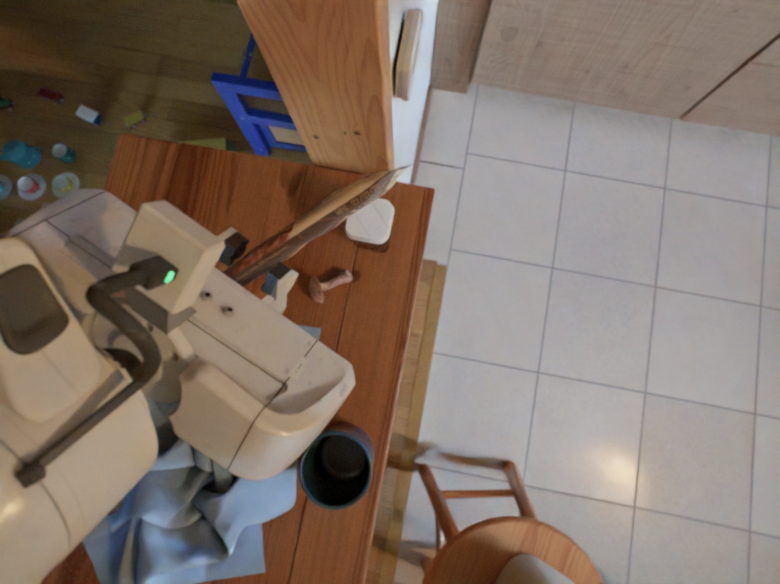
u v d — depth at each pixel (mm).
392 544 1439
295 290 718
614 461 1478
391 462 1480
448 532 1040
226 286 317
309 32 430
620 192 1623
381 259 726
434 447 1487
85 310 269
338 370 308
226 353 288
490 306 1560
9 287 200
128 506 620
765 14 1091
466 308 1559
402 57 576
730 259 1582
